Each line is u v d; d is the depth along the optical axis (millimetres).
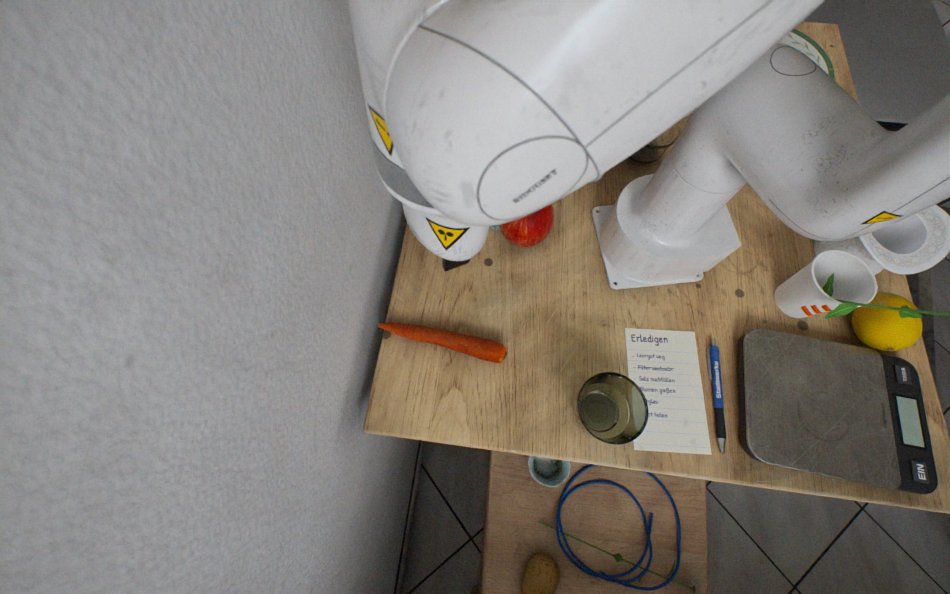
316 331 364
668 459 461
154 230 181
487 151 113
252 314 264
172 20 178
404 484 949
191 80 192
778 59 294
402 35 118
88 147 149
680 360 501
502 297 532
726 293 533
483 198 127
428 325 519
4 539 137
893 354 503
